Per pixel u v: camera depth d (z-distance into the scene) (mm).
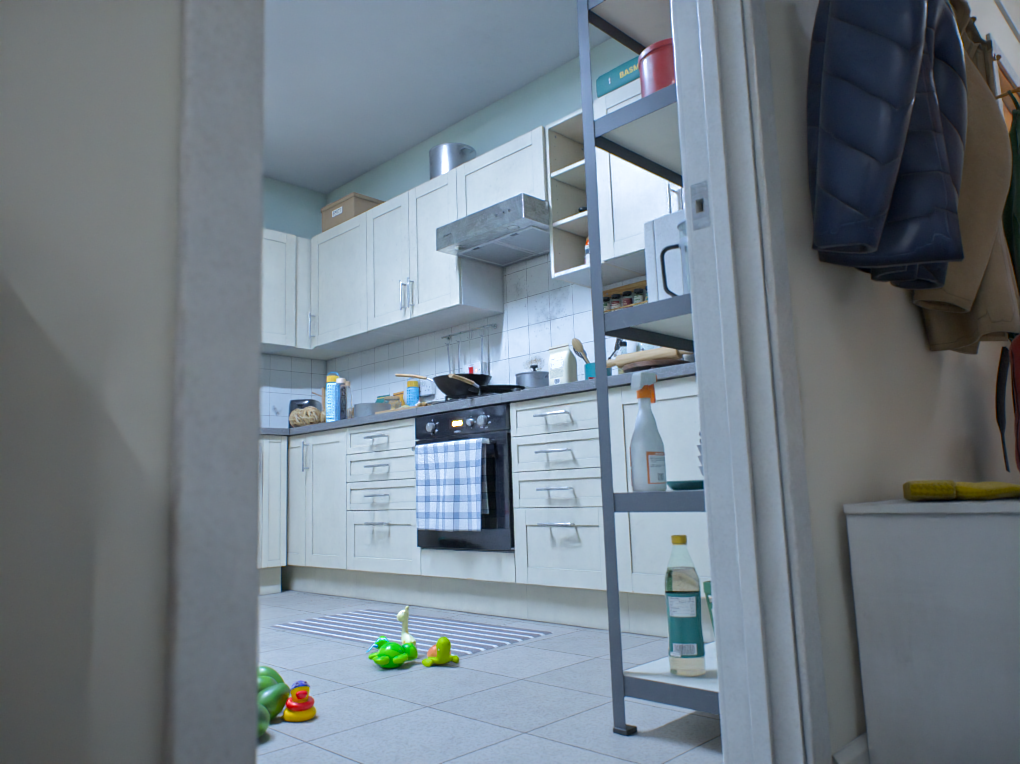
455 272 3843
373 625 3017
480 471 3074
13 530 449
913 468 1598
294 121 4350
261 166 578
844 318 1426
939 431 1758
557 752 1499
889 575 1224
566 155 3562
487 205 3719
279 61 3751
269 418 4879
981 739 1120
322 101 4142
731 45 1271
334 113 4276
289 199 5189
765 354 1187
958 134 1448
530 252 3791
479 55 3760
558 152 3521
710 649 1823
